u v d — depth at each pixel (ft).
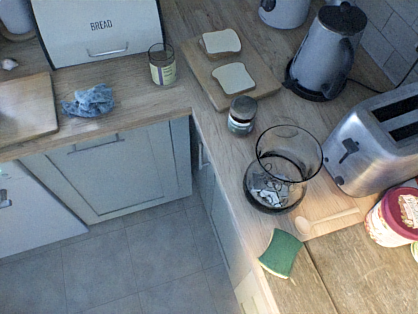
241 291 3.813
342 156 2.306
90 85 3.027
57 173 3.390
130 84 3.039
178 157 3.933
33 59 3.193
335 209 2.425
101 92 2.826
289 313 2.059
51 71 3.113
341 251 2.261
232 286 4.444
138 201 4.757
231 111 2.537
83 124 2.799
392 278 2.173
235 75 2.964
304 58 2.742
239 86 2.897
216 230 4.617
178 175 4.369
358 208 2.400
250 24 3.495
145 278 4.960
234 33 3.194
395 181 2.338
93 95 2.731
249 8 3.634
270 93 2.960
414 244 2.251
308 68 2.750
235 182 2.531
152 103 2.925
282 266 2.119
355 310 2.071
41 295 4.823
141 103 2.924
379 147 1.988
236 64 3.036
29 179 3.234
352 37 2.425
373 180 2.175
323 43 2.516
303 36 3.405
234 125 2.621
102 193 4.168
